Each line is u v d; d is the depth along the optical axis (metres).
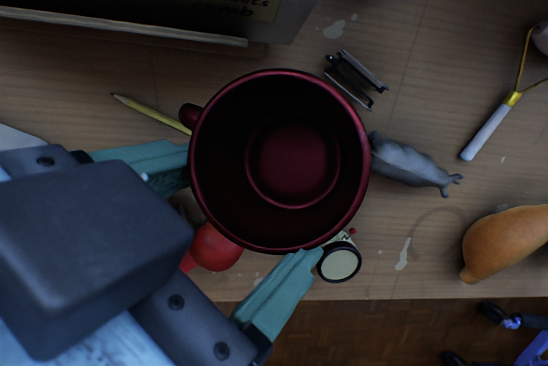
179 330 0.078
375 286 0.456
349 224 0.400
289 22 0.237
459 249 0.445
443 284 0.473
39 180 0.063
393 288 0.462
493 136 0.371
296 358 1.623
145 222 0.069
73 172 0.069
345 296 0.457
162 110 0.308
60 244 0.056
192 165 0.153
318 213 0.191
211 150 0.168
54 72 0.281
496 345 1.812
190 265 0.395
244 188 0.217
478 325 1.704
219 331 0.083
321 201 0.220
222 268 0.324
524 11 0.312
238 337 0.085
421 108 0.343
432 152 0.369
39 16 0.177
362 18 0.295
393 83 0.326
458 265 0.459
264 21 0.238
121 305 0.067
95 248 0.059
